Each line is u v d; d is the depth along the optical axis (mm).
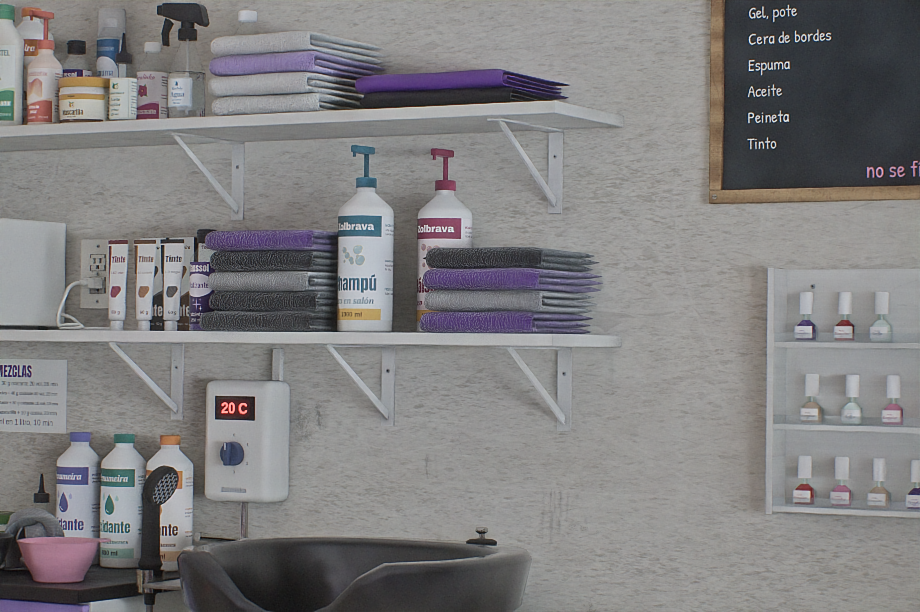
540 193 3735
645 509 3636
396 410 3855
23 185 4240
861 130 3472
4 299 4019
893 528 3444
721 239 3585
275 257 3690
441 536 3809
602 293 3679
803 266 3520
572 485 3698
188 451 4053
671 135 3628
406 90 3604
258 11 4002
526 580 3554
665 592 3617
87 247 4126
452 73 3560
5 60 4022
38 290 4098
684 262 3613
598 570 3673
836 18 3494
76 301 4176
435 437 3818
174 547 3947
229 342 3727
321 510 3921
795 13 3526
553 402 3666
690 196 3611
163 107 4017
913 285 3428
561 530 3705
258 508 3981
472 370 3788
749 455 3555
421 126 3692
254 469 3896
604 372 3675
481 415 3778
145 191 4108
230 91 3736
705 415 3591
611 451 3666
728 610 3567
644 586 3635
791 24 3528
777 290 3487
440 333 3543
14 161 4251
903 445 3430
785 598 3523
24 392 4227
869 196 3456
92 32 4171
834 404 3483
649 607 3630
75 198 4182
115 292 3903
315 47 3680
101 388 4146
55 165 4205
